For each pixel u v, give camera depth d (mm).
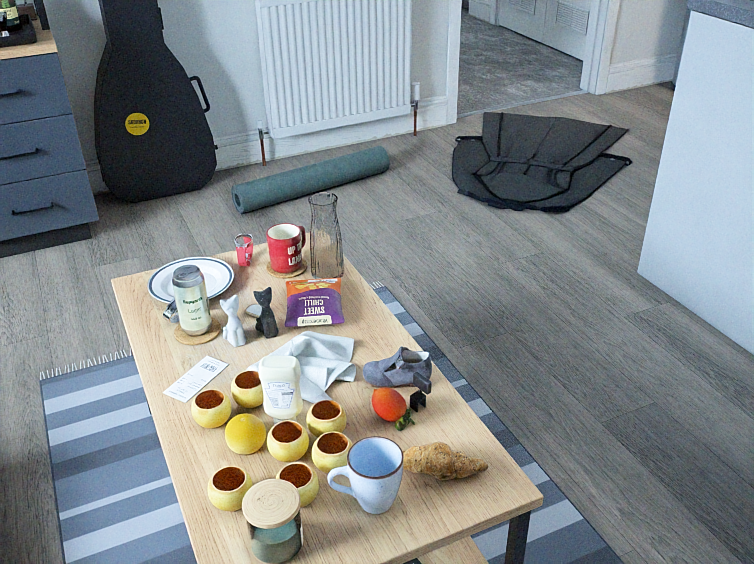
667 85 4146
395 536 1181
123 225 2922
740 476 1820
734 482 1805
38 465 1889
